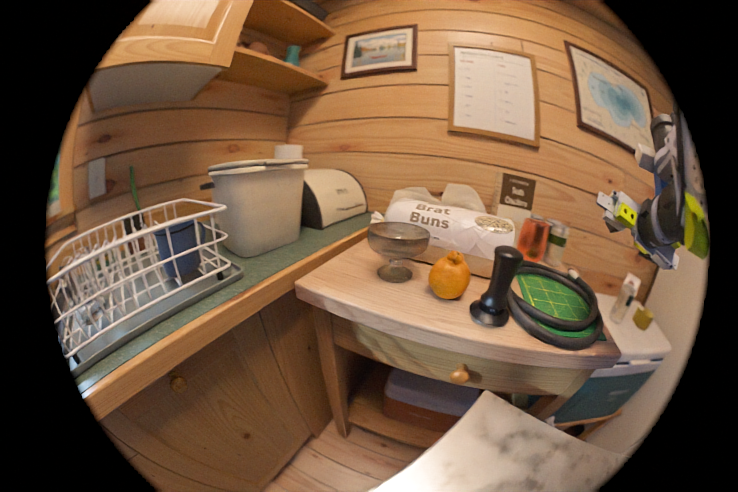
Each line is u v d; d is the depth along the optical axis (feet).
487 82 1.725
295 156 2.696
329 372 1.525
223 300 0.836
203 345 0.661
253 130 2.475
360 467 1.735
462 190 1.978
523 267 1.355
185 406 0.552
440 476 0.306
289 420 1.510
